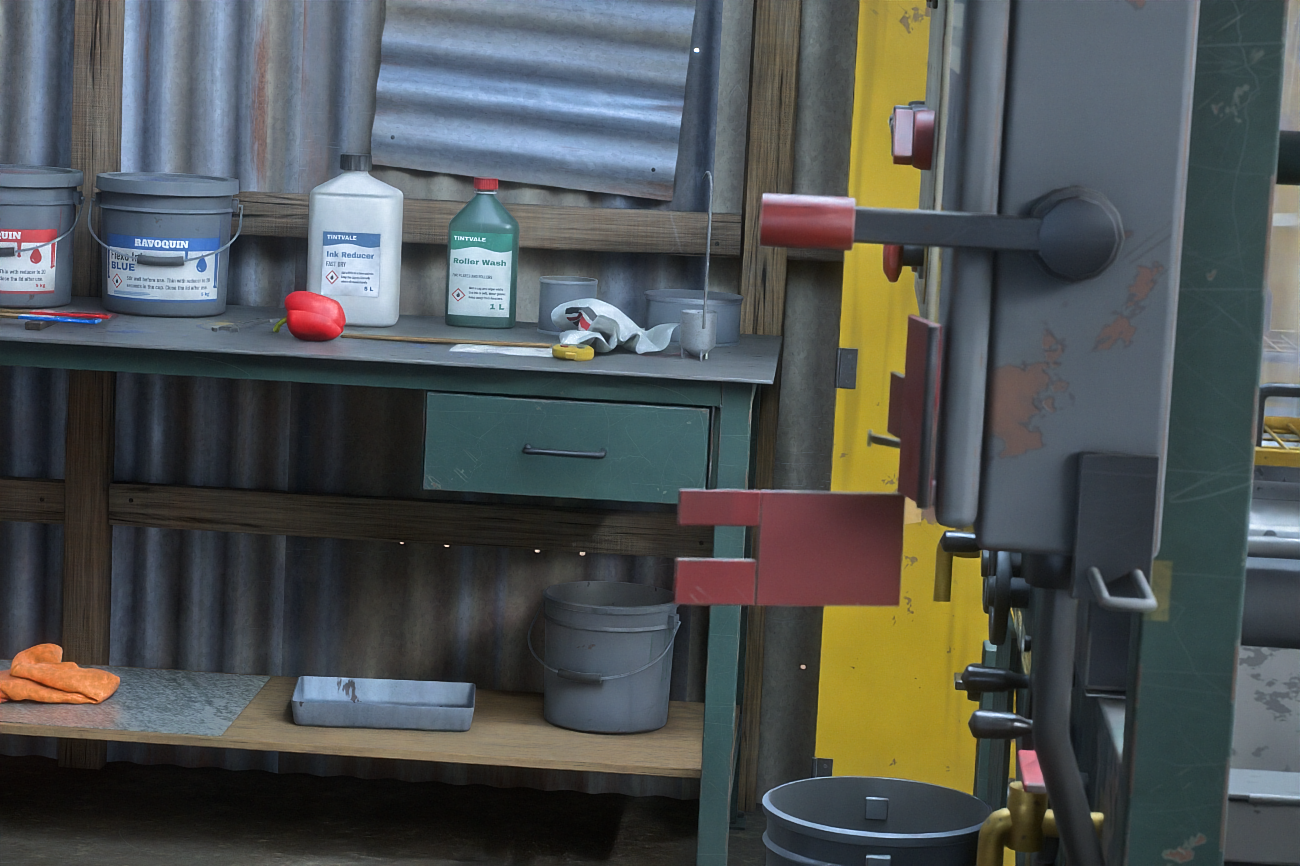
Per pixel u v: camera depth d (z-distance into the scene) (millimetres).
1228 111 1520
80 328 4780
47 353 4663
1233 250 1528
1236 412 1539
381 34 5234
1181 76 1445
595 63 5184
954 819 3013
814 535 1508
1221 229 1527
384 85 5210
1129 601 1393
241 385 5324
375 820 5135
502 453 4628
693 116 5223
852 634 4770
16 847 4877
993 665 3251
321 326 4727
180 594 5383
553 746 4827
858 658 4774
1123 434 1469
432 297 5278
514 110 5203
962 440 1469
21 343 4664
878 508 1512
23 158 5289
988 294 1462
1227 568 1549
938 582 2897
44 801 5149
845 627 4769
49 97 5286
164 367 4655
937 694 4774
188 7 5250
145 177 5088
